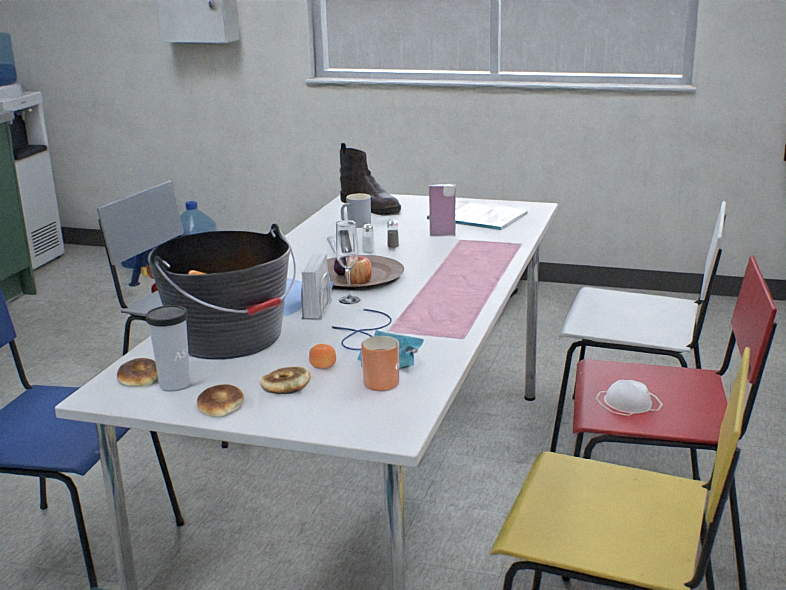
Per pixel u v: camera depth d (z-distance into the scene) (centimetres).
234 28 481.4
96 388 215.9
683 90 431.1
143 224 351.3
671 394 269.8
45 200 520.2
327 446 190.2
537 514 216.3
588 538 208.2
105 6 503.2
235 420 200.3
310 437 192.8
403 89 471.5
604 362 288.8
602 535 209.2
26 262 476.8
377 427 195.9
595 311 326.1
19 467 243.5
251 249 247.0
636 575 196.7
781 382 374.1
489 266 284.1
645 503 220.5
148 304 345.3
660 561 201.0
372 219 332.2
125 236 343.0
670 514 216.5
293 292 268.5
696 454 307.5
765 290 244.2
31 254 512.9
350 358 227.2
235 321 223.5
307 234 318.2
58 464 242.0
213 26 473.1
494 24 455.3
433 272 280.9
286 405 205.9
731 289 457.5
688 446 248.7
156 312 211.0
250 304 223.2
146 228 352.6
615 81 447.1
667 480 229.4
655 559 201.6
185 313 209.6
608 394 264.8
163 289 224.0
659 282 466.6
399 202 351.3
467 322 245.3
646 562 200.6
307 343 235.9
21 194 501.3
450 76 469.0
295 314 253.6
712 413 259.7
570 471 232.9
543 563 201.8
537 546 205.5
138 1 496.8
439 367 221.3
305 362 225.8
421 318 248.5
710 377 279.8
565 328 313.2
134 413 204.3
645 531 210.6
